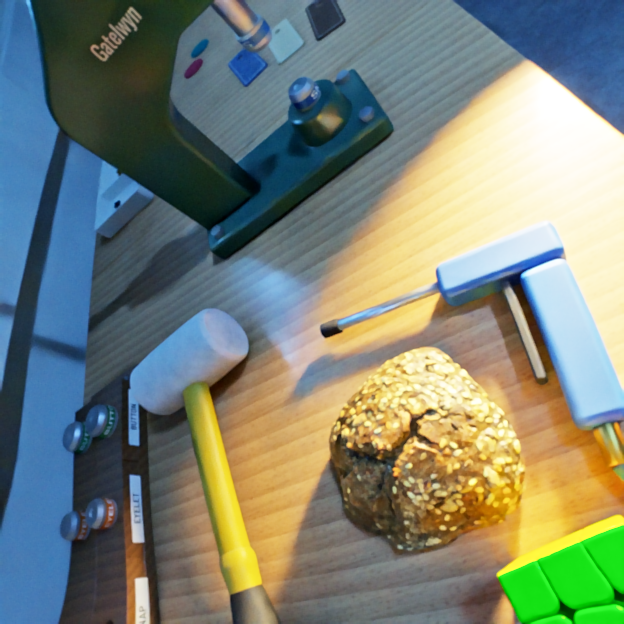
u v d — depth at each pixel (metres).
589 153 0.261
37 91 0.760
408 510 0.219
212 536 0.322
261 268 0.406
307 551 0.273
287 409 0.325
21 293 0.583
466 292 0.256
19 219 0.584
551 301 0.223
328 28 0.497
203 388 0.345
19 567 0.424
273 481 0.309
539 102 0.296
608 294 0.227
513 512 0.216
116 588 0.319
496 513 0.208
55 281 0.647
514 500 0.206
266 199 0.404
